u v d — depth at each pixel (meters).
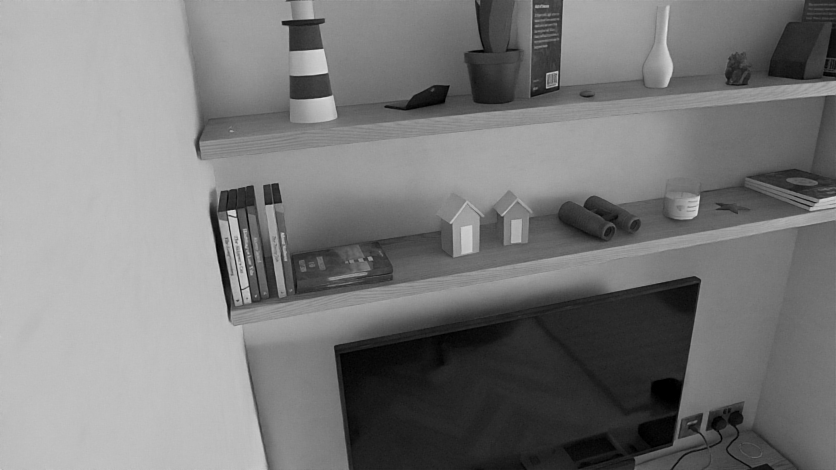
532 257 1.177
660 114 1.401
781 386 1.810
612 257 1.213
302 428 1.442
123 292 0.393
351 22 1.132
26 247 0.250
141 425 0.387
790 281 1.726
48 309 0.264
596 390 1.463
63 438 0.258
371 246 1.201
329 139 0.962
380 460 1.351
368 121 0.992
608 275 1.535
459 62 1.220
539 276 1.474
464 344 1.296
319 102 1.005
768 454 1.813
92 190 0.356
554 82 1.211
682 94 1.118
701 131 1.453
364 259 1.139
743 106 1.462
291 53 0.987
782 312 1.771
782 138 1.535
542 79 1.171
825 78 1.251
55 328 0.269
